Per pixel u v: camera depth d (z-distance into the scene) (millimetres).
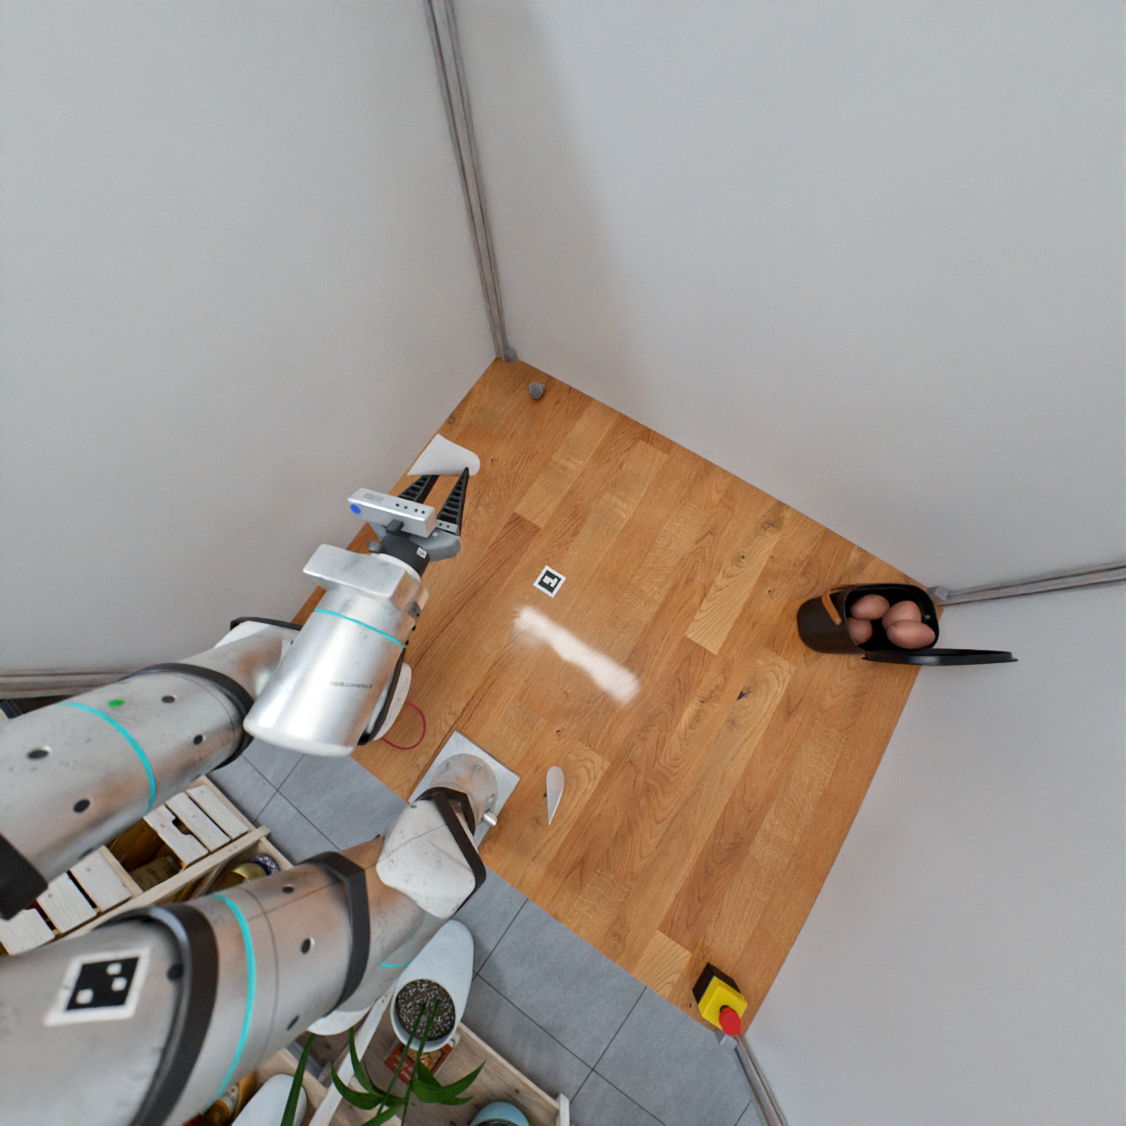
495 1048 1185
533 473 851
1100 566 485
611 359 746
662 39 326
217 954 159
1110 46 198
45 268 272
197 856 1116
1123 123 217
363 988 286
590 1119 1124
